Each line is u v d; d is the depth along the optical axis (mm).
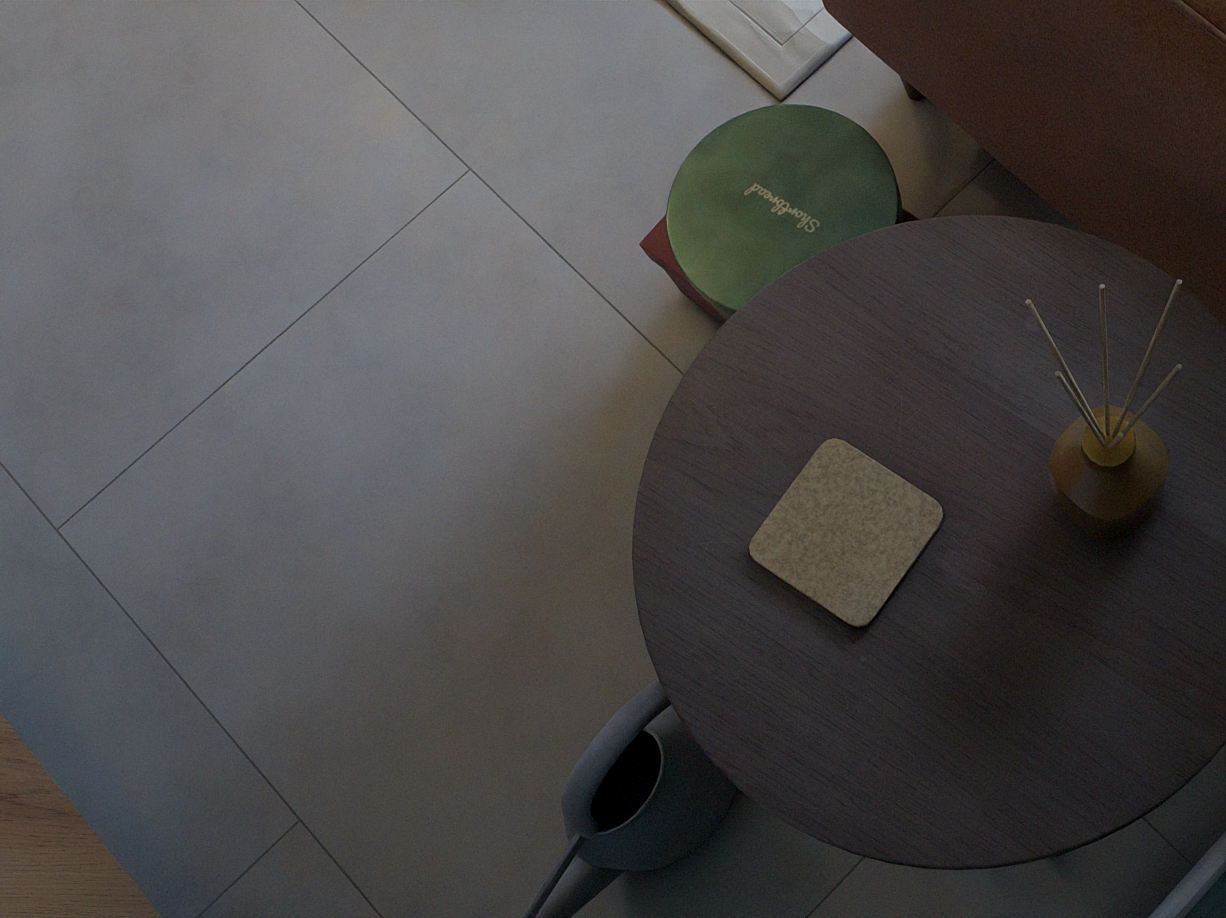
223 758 1345
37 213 1527
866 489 860
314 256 1495
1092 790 808
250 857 1317
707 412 886
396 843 1314
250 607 1387
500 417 1432
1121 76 958
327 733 1347
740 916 1280
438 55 1559
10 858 1013
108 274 1501
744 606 849
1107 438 759
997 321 894
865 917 1274
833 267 910
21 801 1081
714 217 1249
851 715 827
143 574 1402
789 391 887
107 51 1582
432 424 1433
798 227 1242
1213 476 858
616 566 1381
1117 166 1087
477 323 1463
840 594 842
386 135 1533
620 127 1522
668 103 1527
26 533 1421
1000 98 1169
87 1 1603
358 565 1394
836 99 1518
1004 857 799
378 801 1326
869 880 1283
